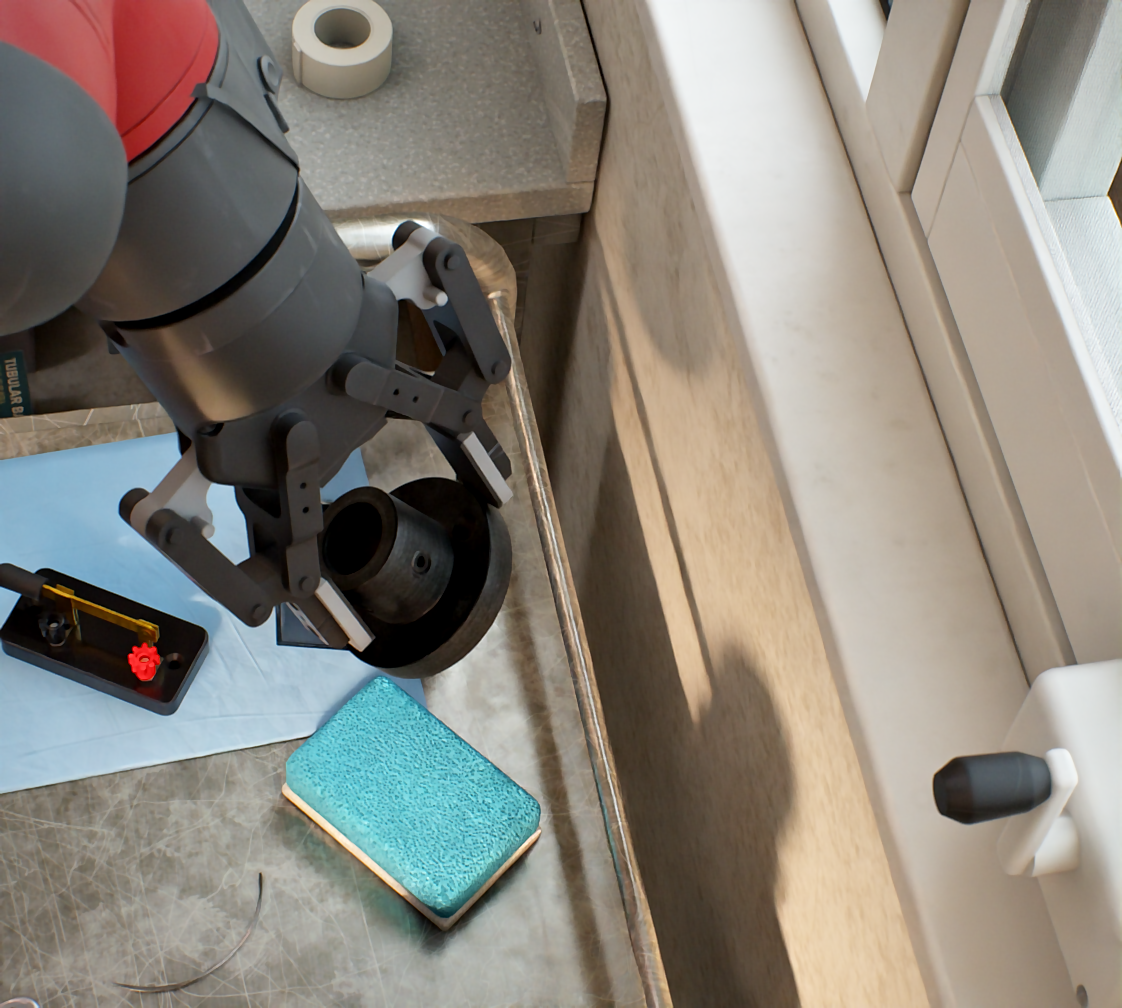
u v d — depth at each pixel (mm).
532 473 1050
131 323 693
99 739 1023
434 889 969
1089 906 686
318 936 984
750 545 992
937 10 818
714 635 1074
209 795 1015
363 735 1002
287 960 977
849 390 866
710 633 1081
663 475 1137
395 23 1247
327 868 1001
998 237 799
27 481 1092
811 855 955
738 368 978
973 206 818
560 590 1018
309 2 1215
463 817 986
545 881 1008
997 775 645
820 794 931
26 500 1086
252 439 742
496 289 1101
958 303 844
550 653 1069
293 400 747
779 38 962
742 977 1098
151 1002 961
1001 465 820
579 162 1185
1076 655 774
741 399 979
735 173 919
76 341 1824
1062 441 765
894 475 847
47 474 1095
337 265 715
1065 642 783
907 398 867
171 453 1108
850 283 894
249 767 1024
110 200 526
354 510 821
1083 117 731
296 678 1049
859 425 858
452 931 991
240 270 678
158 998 962
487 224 1234
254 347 697
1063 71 794
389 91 1220
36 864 989
